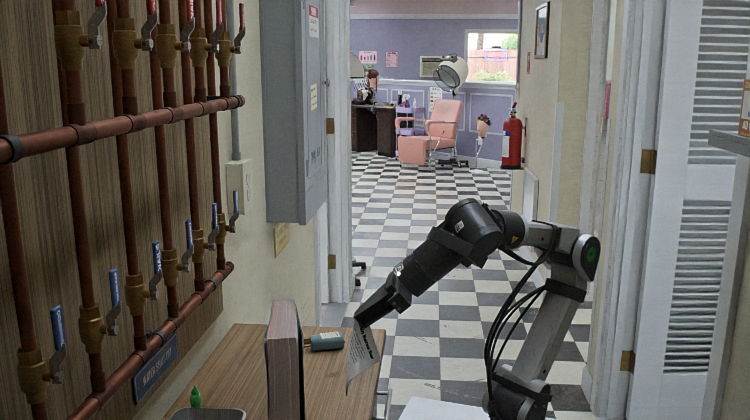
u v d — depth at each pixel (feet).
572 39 11.601
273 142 6.061
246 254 5.587
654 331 8.012
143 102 3.372
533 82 14.708
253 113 5.709
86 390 2.840
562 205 12.317
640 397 8.228
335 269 12.502
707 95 7.416
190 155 3.773
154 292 3.076
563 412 8.635
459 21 49.507
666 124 7.412
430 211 20.431
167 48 2.979
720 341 4.853
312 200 6.504
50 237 2.549
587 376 9.001
